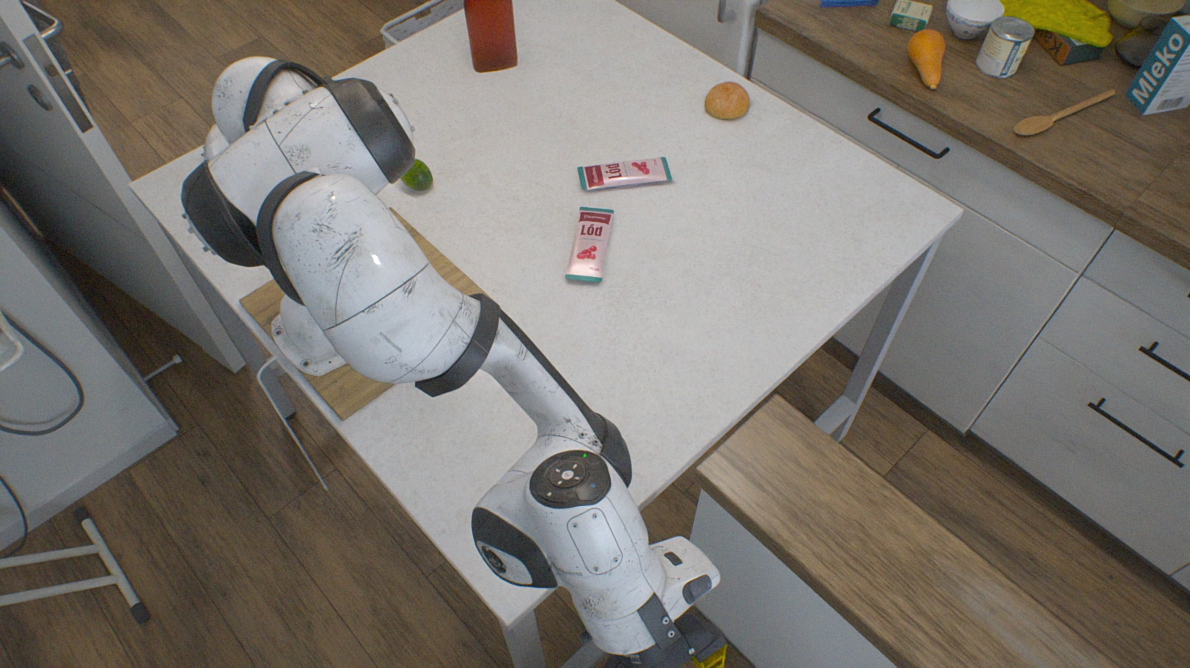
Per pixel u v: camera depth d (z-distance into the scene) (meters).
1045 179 1.473
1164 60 1.471
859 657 0.825
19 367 1.769
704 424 1.231
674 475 1.189
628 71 1.716
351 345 0.701
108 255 2.221
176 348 2.362
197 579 1.971
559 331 1.334
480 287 1.389
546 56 1.750
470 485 1.180
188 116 2.949
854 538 0.814
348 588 1.953
